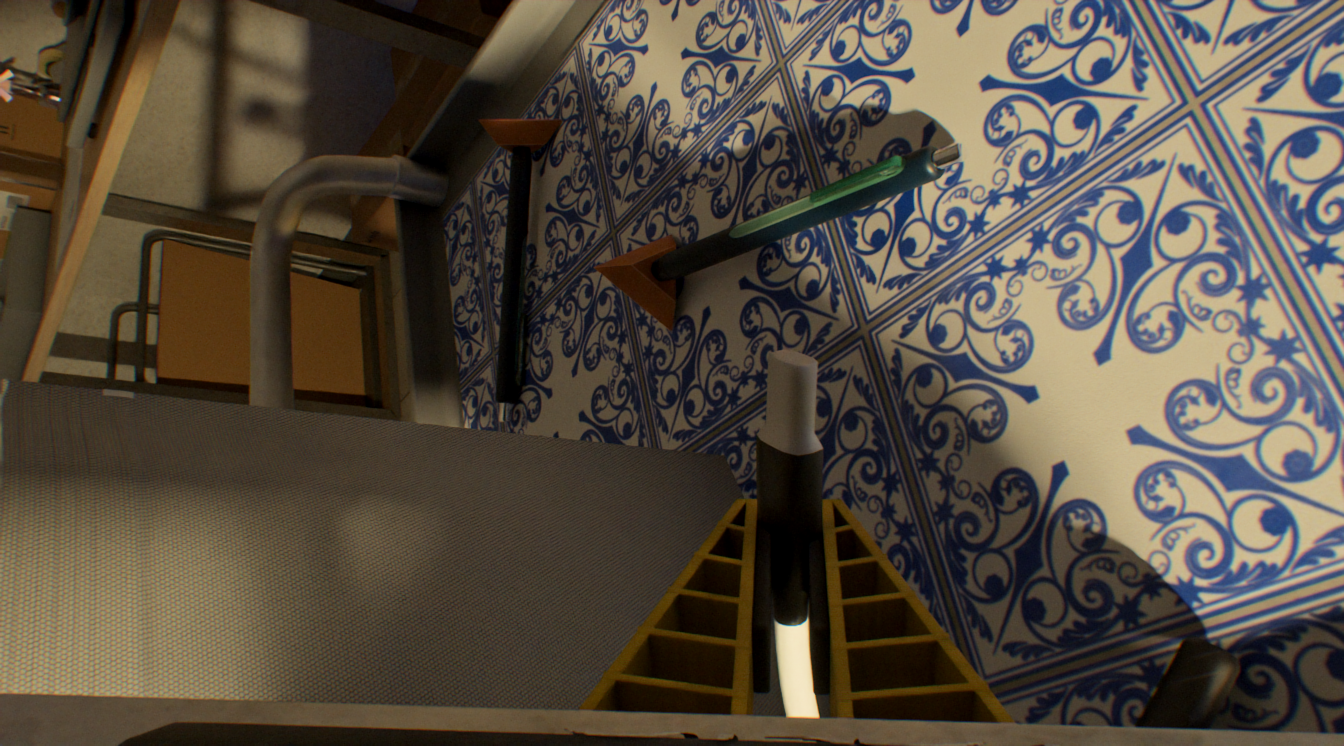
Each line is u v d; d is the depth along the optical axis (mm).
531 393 495
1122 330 259
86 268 2942
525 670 248
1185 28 257
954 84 313
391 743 52
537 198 517
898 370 315
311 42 2369
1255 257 236
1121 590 250
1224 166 244
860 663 119
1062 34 285
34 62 2280
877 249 329
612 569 289
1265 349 231
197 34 2292
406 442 299
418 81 2134
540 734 54
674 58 436
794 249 360
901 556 305
